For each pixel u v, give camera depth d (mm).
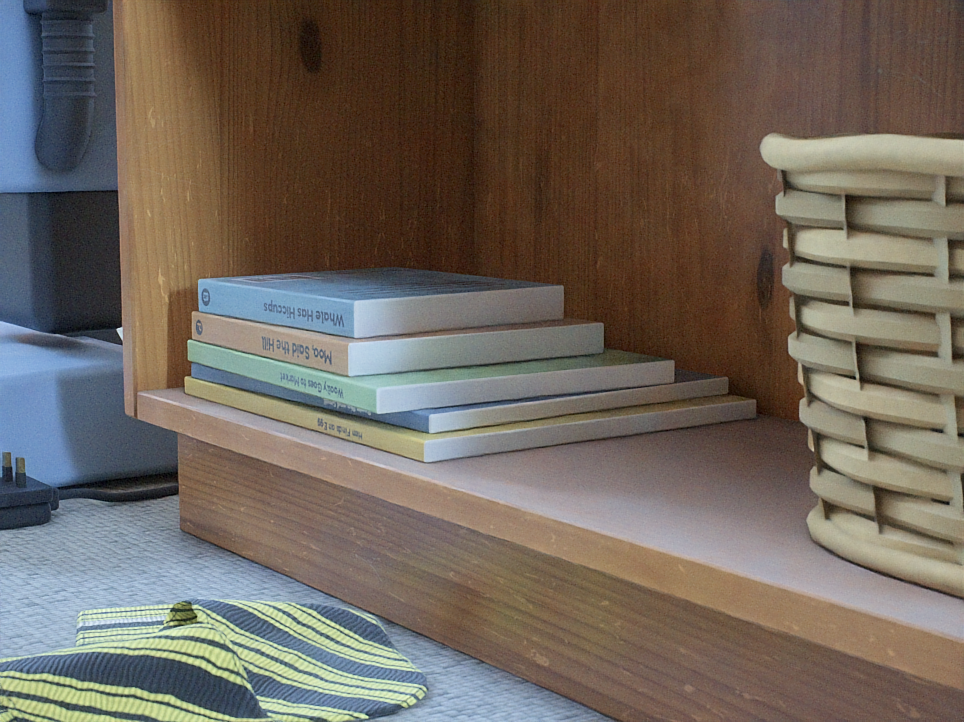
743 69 871
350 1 1007
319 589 863
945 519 537
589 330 870
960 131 764
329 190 1013
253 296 876
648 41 928
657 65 924
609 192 965
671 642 644
